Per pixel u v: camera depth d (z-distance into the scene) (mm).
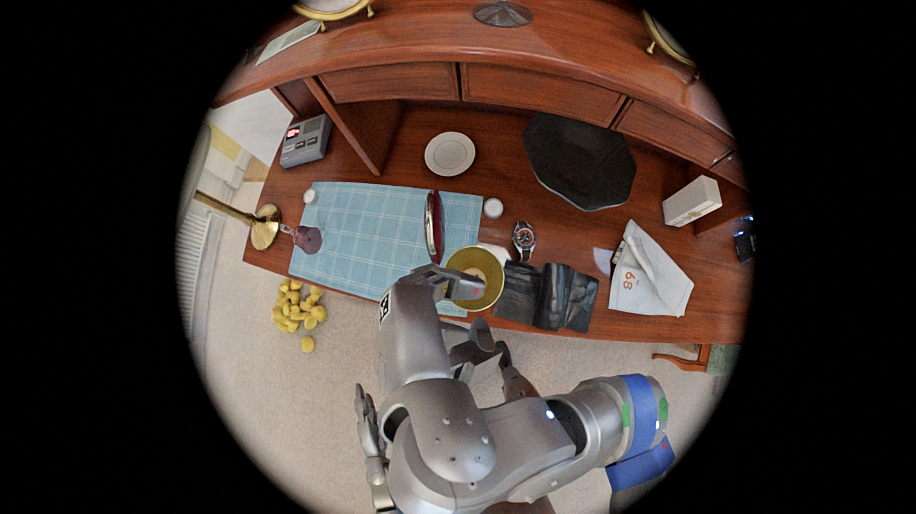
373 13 205
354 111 356
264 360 1184
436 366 131
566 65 177
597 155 442
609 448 107
